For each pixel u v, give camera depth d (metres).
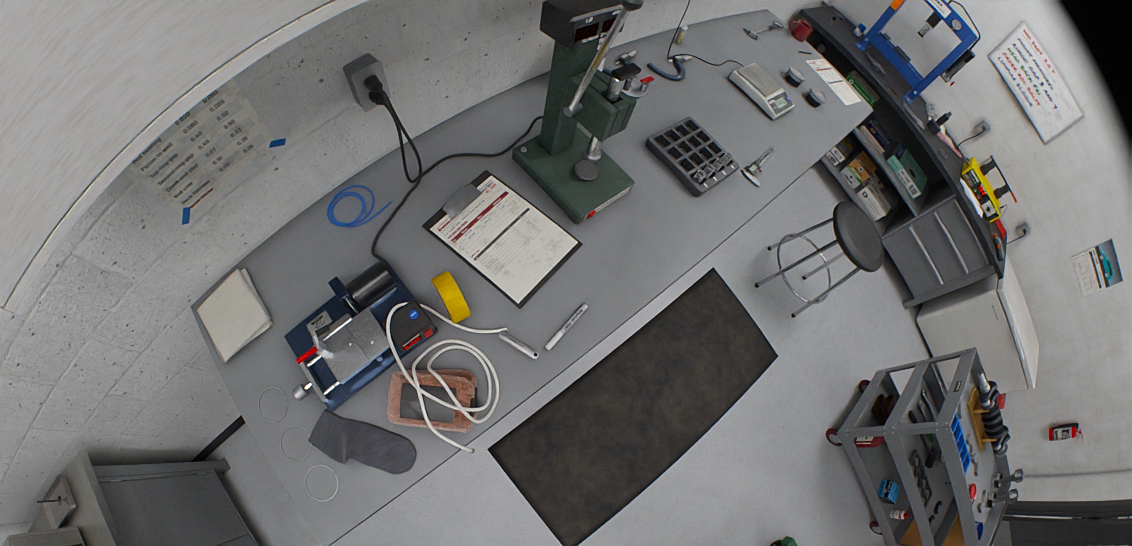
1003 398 1.341
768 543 1.647
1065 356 0.742
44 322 0.515
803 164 0.973
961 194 1.025
